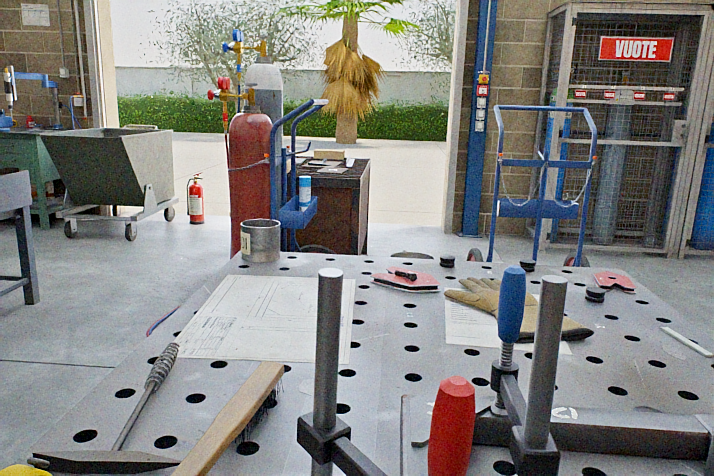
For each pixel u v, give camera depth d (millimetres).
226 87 2724
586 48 4961
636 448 656
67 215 4766
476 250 3335
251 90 2694
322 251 3319
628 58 4398
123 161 4540
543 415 493
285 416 719
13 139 4880
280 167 3019
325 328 475
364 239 4255
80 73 5284
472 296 1117
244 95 2700
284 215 2742
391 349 922
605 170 5013
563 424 656
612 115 4901
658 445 652
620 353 935
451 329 1009
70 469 597
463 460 371
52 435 664
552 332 475
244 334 960
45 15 5296
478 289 1151
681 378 854
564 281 468
